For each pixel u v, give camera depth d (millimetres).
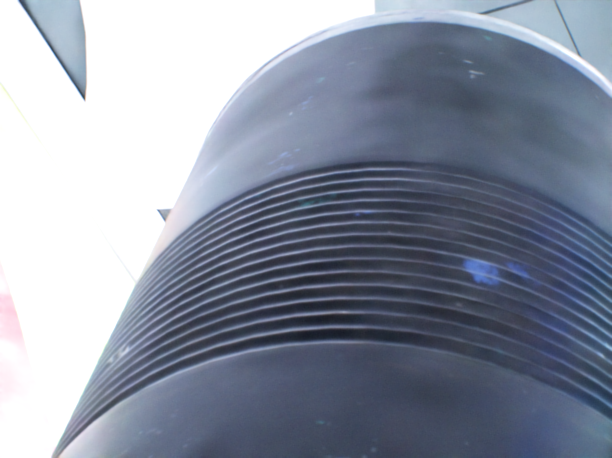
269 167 238
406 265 198
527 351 185
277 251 207
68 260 823
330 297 191
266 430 165
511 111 252
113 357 211
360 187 221
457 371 176
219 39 682
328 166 229
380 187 220
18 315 867
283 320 188
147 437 173
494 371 178
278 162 238
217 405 173
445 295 191
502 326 188
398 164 227
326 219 212
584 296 205
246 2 674
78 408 210
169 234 246
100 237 803
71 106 758
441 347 181
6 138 787
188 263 221
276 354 180
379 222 209
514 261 204
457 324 186
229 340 188
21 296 856
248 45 675
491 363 180
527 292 198
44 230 816
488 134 241
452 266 199
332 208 215
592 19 635
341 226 209
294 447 161
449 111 247
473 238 207
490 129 243
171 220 257
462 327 185
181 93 689
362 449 160
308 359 177
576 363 188
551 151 244
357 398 169
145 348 200
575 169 242
